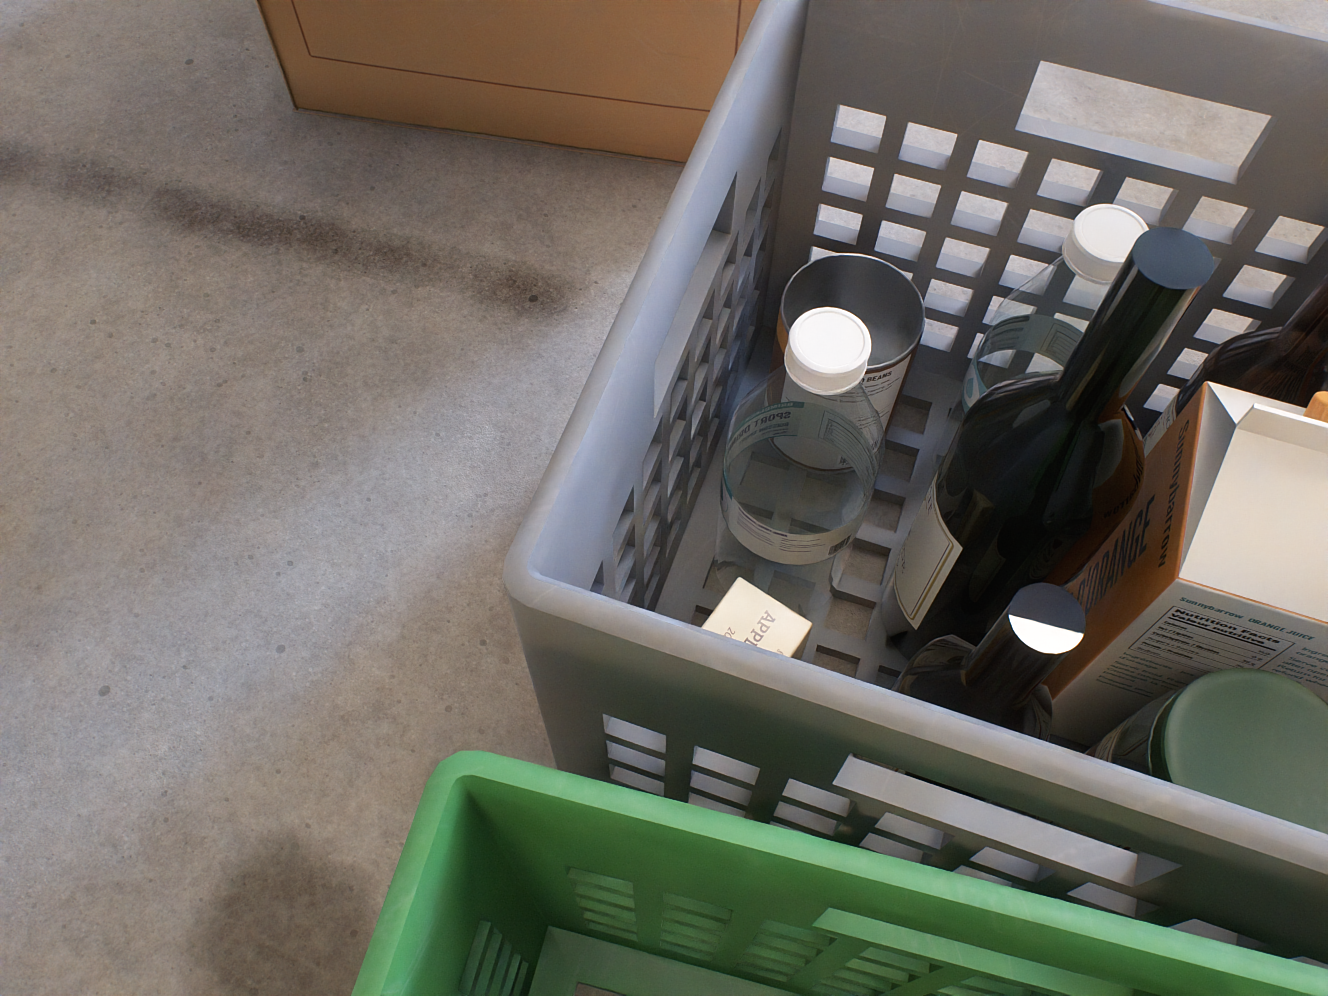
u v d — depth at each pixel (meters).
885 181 0.572
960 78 0.505
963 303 0.643
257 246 0.745
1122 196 0.772
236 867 0.560
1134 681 0.501
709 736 0.379
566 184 0.773
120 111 0.801
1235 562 0.414
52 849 0.563
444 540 0.645
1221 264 0.545
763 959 0.479
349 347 0.708
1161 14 0.450
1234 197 0.510
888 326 0.626
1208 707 0.417
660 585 0.615
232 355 0.704
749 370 0.689
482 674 0.608
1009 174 0.552
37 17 0.846
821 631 0.610
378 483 0.662
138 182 0.770
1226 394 0.447
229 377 0.696
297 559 0.639
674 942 0.482
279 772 0.582
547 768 0.306
